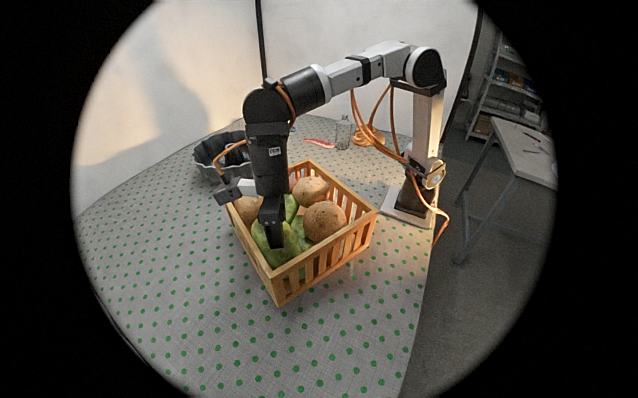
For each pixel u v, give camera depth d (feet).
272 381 1.000
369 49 1.034
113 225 1.773
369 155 2.749
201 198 2.088
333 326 1.231
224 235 1.745
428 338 3.343
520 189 6.500
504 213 5.639
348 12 2.606
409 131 3.150
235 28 2.918
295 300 1.353
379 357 1.093
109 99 1.851
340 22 2.726
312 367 1.059
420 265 1.545
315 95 0.933
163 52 2.185
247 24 3.068
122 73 1.874
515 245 4.759
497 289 3.927
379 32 2.584
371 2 2.420
